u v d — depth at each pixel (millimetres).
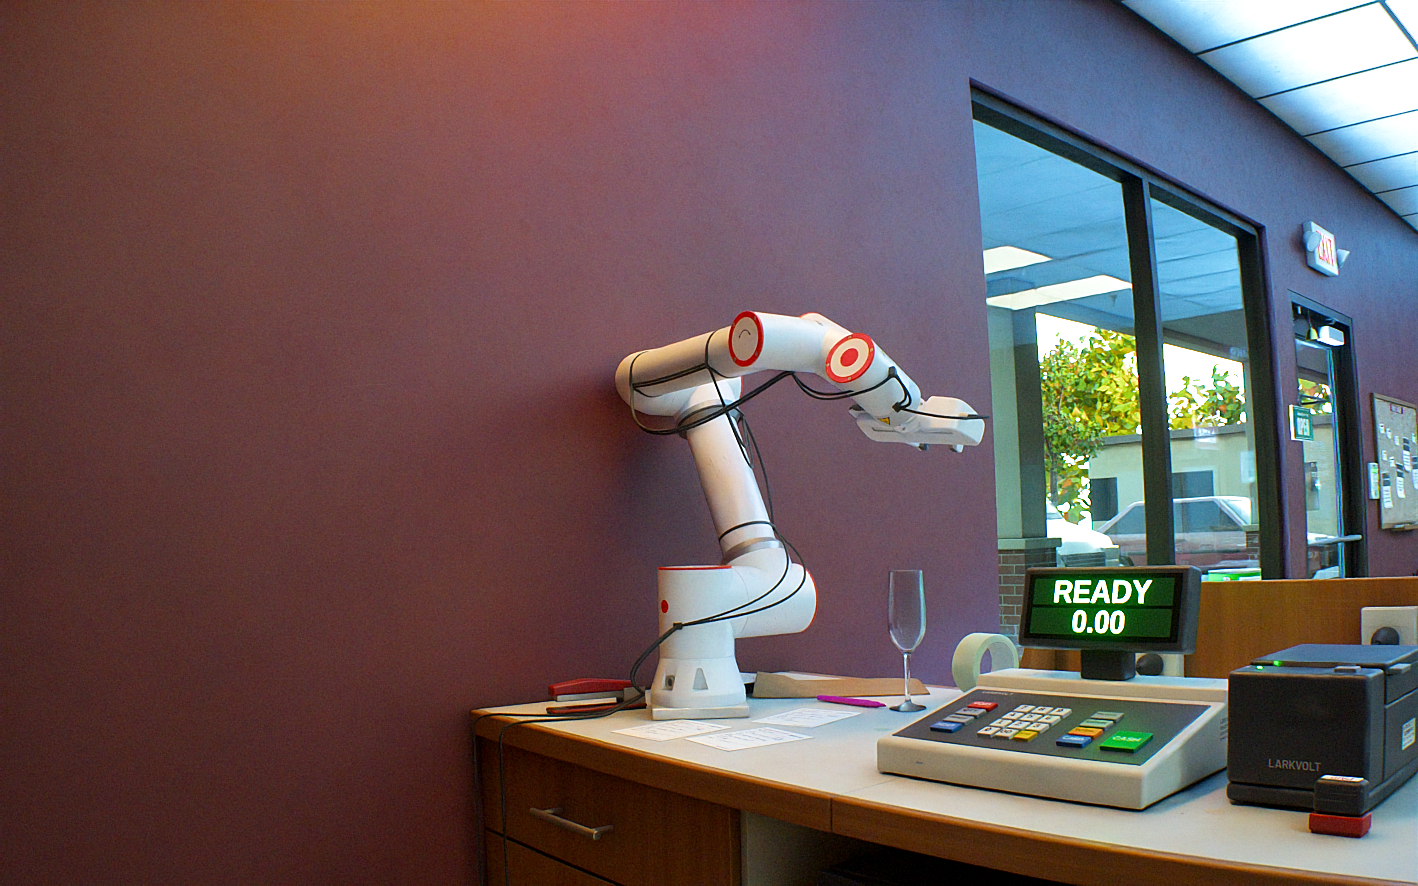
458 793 1664
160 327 1423
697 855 1270
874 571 2345
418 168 1715
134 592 1367
